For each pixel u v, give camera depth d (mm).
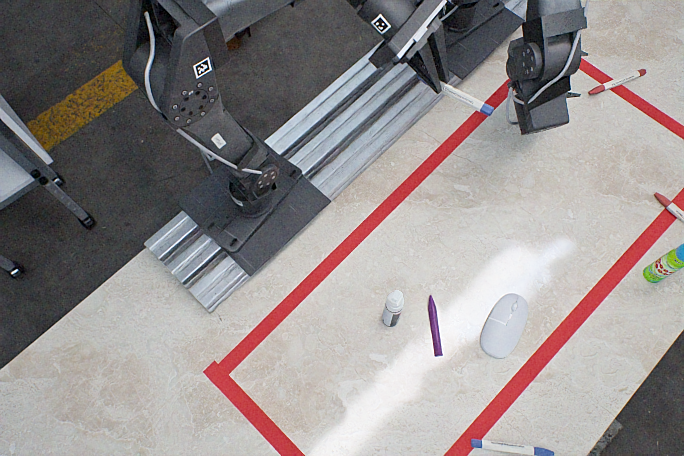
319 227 1004
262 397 895
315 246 991
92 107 1953
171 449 869
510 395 892
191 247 950
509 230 997
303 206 969
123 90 1978
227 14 571
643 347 918
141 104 1956
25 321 1673
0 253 1755
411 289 959
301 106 1945
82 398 899
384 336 929
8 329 1665
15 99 1968
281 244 943
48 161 1431
